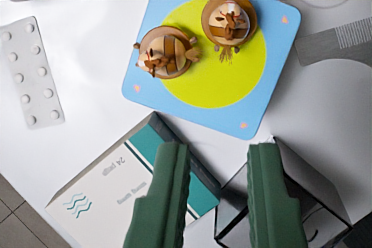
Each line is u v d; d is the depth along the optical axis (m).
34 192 0.424
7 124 0.403
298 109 0.375
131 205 0.378
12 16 0.370
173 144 0.164
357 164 0.386
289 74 0.366
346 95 0.368
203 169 0.390
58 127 0.399
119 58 0.374
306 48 0.357
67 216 0.389
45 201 0.426
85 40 0.372
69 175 0.414
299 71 0.365
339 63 0.359
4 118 0.402
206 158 0.397
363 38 0.349
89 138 0.400
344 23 0.348
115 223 0.386
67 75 0.383
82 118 0.395
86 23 0.367
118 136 0.397
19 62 0.382
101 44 0.372
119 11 0.362
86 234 0.393
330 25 0.350
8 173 0.420
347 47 0.353
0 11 0.369
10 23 0.370
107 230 0.389
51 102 0.391
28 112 0.396
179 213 0.134
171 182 0.144
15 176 0.421
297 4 0.347
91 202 0.381
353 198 0.397
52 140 0.404
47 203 0.427
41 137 0.404
